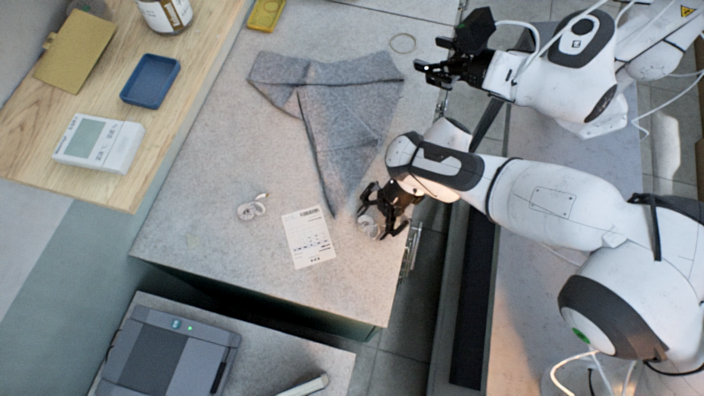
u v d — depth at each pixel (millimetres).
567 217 476
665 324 429
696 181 2107
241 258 1005
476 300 1606
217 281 1056
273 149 1129
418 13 1340
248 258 1005
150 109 607
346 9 1344
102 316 973
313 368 943
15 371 757
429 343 1776
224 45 1232
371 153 1119
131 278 1053
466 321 1573
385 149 1133
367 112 1177
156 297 1004
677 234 448
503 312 1011
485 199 590
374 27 1313
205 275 987
